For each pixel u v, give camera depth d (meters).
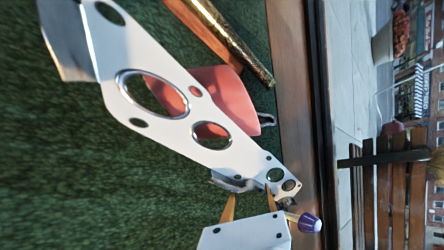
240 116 0.168
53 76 0.114
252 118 0.179
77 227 0.123
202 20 0.180
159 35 0.164
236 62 0.226
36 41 0.108
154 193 0.161
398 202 0.650
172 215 0.174
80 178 0.124
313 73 0.426
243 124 0.178
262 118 0.287
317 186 0.484
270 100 0.304
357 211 0.893
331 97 0.629
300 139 0.397
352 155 0.797
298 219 0.253
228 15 0.229
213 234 0.107
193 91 0.136
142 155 0.153
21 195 0.104
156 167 0.162
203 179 0.201
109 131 0.136
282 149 0.337
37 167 0.109
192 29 0.187
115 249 0.139
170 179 0.172
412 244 0.635
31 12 0.107
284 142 0.342
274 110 0.314
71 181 0.120
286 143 0.348
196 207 0.195
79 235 0.124
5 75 0.100
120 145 0.141
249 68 0.234
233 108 0.159
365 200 0.764
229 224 0.118
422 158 0.526
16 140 0.103
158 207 0.164
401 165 0.618
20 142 0.104
